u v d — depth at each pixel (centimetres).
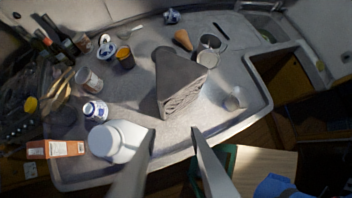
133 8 52.9
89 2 38.8
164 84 25.6
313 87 62.1
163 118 39.3
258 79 46.9
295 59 71.1
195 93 37.8
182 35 48.6
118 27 57.5
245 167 35.9
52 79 47.1
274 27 74.1
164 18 60.0
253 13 69.7
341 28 37.1
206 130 42.9
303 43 66.4
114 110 43.7
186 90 29.0
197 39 55.4
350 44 35.5
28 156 19.1
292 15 70.0
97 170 36.7
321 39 54.8
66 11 35.7
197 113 44.6
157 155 39.8
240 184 34.0
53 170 32.1
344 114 128.6
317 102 131.7
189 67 27.1
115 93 45.8
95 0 39.6
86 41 46.0
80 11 40.2
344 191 26.3
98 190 106.6
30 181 51.2
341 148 48.8
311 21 56.1
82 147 37.4
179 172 119.3
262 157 36.8
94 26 53.0
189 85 26.4
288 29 69.7
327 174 43.1
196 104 45.6
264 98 46.4
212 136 39.7
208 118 44.2
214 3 65.3
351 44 34.9
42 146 20.6
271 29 78.0
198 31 57.4
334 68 52.4
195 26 58.6
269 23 76.6
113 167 37.6
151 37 54.9
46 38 28.7
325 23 46.2
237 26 61.5
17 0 18.2
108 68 49.1
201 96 46.6
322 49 57.4
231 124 43.7
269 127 135.0
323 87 52.8
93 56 51.2
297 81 76.5
